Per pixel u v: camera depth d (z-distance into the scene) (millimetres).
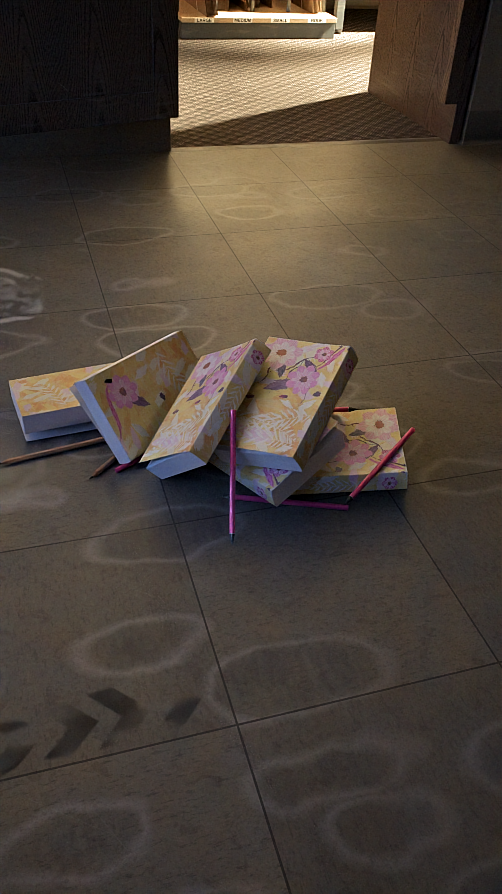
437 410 1259
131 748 766
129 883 667
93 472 1094
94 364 1316
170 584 937
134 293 1528
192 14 3502
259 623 897
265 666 851
